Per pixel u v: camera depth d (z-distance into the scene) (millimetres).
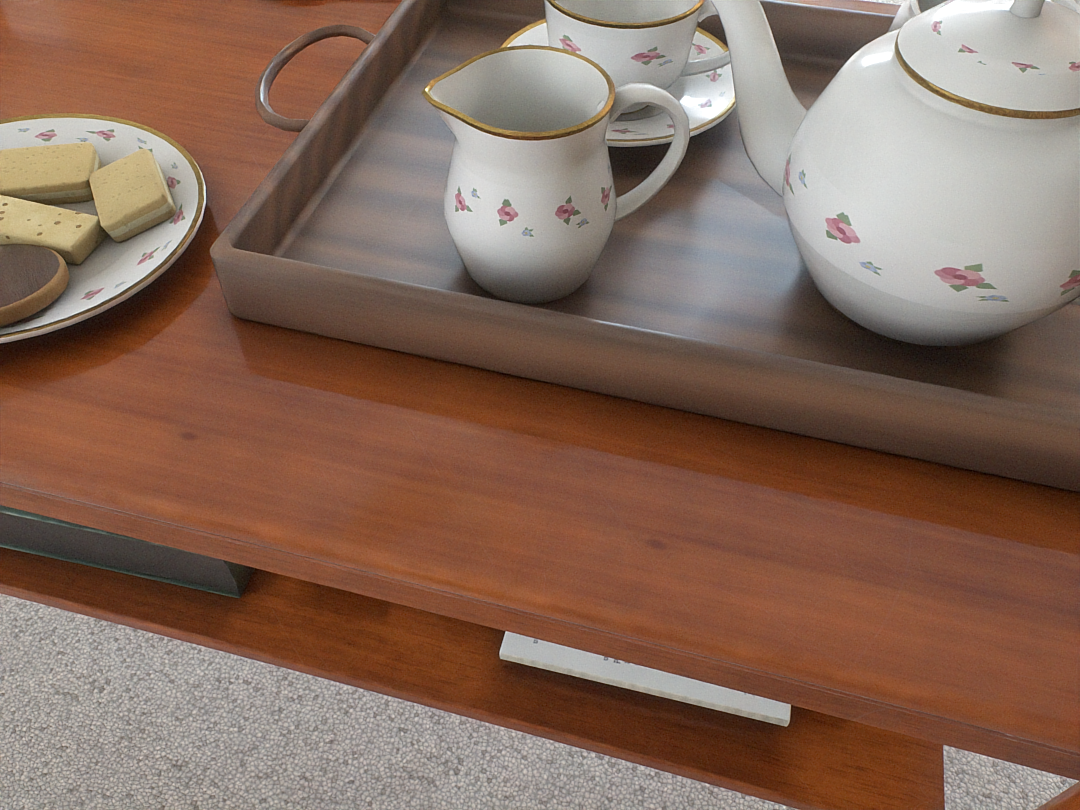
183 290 456
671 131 500
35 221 462
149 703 787
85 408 406
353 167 509
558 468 388
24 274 433
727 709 620
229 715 780
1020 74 340
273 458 389
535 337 397
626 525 369
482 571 355
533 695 641
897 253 367
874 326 414
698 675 444
